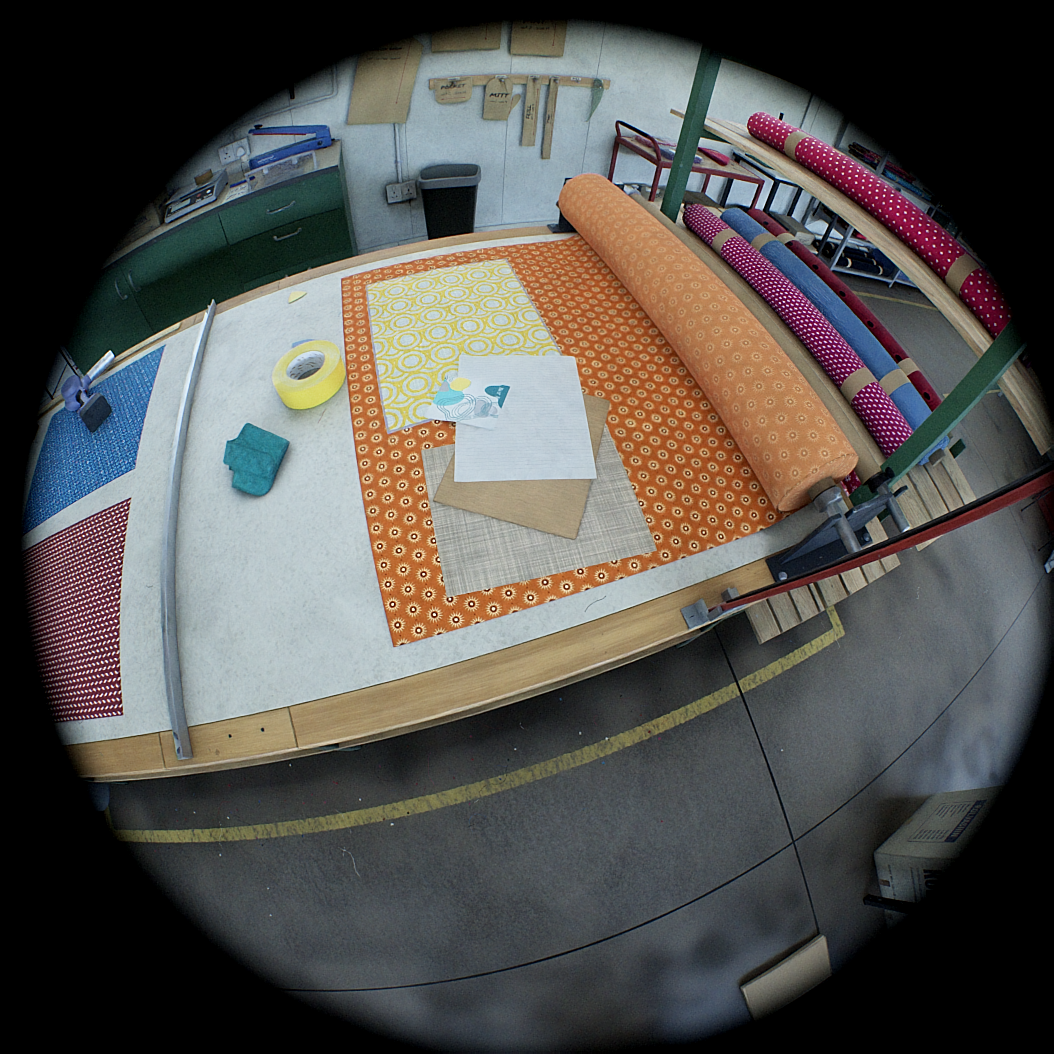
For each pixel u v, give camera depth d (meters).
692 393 0.810
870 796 1.309
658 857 1.223
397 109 1.529
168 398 0.739
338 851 1.140
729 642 1.560
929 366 2.657
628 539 0.678
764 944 1.053
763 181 1.995
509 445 0.726
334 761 1.273
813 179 0.672
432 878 1.143
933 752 1.382
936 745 1.396
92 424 0.668
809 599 1.415
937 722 1.444
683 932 1.094
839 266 2.941
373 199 2.041
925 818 1.151
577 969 1.024
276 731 0.515
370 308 0.866
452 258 0.968
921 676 1.539
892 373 0.768
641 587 0.651
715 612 0.590
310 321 0.846
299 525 0.645
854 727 1.437
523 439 0.733
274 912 0.987
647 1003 0.953
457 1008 0.912
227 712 0.513
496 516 0.671
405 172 1.953
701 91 0.668
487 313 0.871
